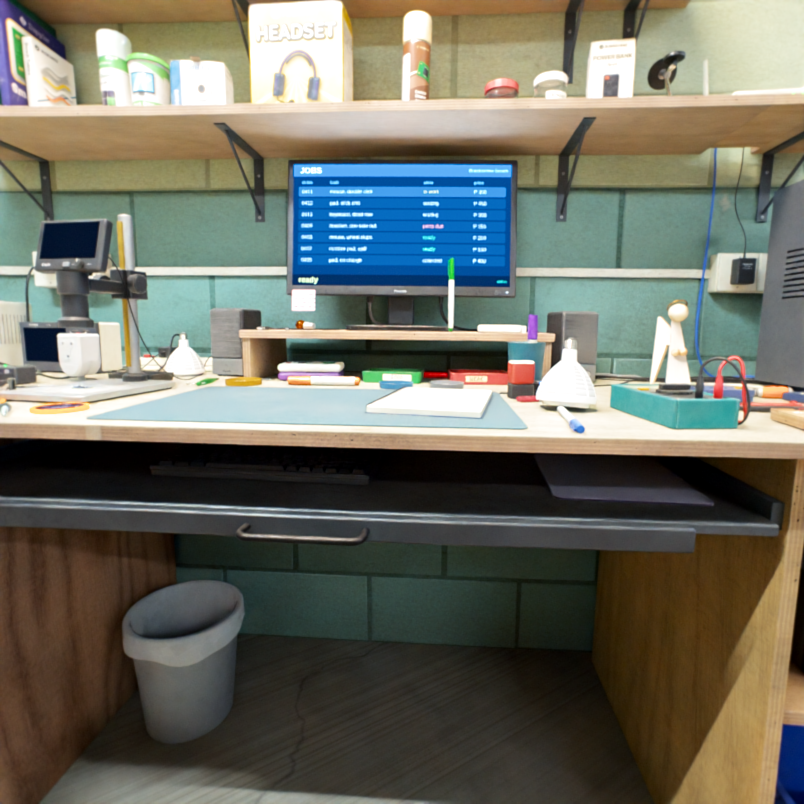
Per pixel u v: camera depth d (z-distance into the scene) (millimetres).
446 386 886
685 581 785
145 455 808
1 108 955
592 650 1254
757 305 1149
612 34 1093
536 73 1114
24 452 807
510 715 1079
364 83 1141
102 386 786
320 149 1114
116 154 1158
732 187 1120
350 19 1125
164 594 1116
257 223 1200
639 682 956
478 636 1305
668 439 510
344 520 558
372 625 1321
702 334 1165
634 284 1161
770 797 598
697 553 750
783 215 951
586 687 1165
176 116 943
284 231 1199
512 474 730
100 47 1043
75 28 1166
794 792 808
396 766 950
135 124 984
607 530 539
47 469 723
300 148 1109
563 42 1102
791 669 665
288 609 1331
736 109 886
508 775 934
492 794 895
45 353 1112
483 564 1277
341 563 1303
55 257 733
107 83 1050
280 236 1201
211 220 1206
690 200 1128
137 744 995
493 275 1063
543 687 1164
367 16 1114
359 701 1115
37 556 854
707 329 1163
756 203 1120
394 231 1066
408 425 559
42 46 1054
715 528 549
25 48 1030
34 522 584
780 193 961
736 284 1089
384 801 880
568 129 983
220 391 826
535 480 702
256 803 875
